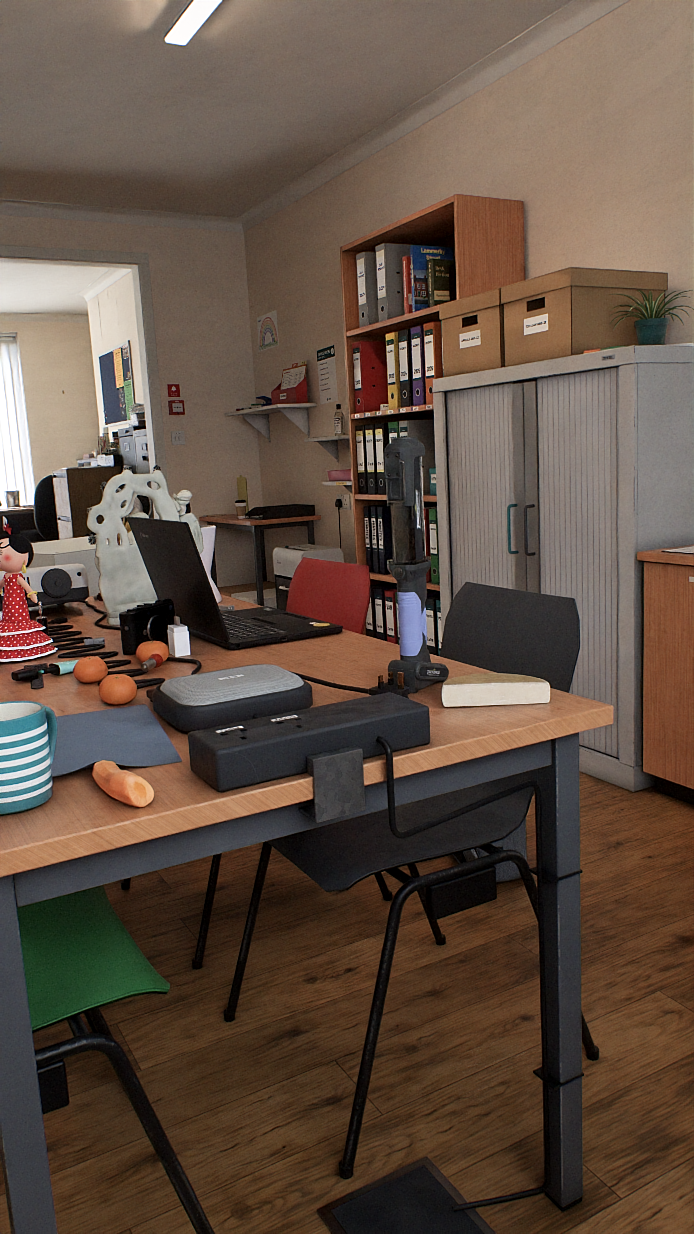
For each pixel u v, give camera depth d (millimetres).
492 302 3140
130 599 1966
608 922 2065
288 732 971
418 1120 1486
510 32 3381
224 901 2261
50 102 3796
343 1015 1775
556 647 1582
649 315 2726
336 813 983
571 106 3320
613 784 2892
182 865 2476
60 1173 1414
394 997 1825
